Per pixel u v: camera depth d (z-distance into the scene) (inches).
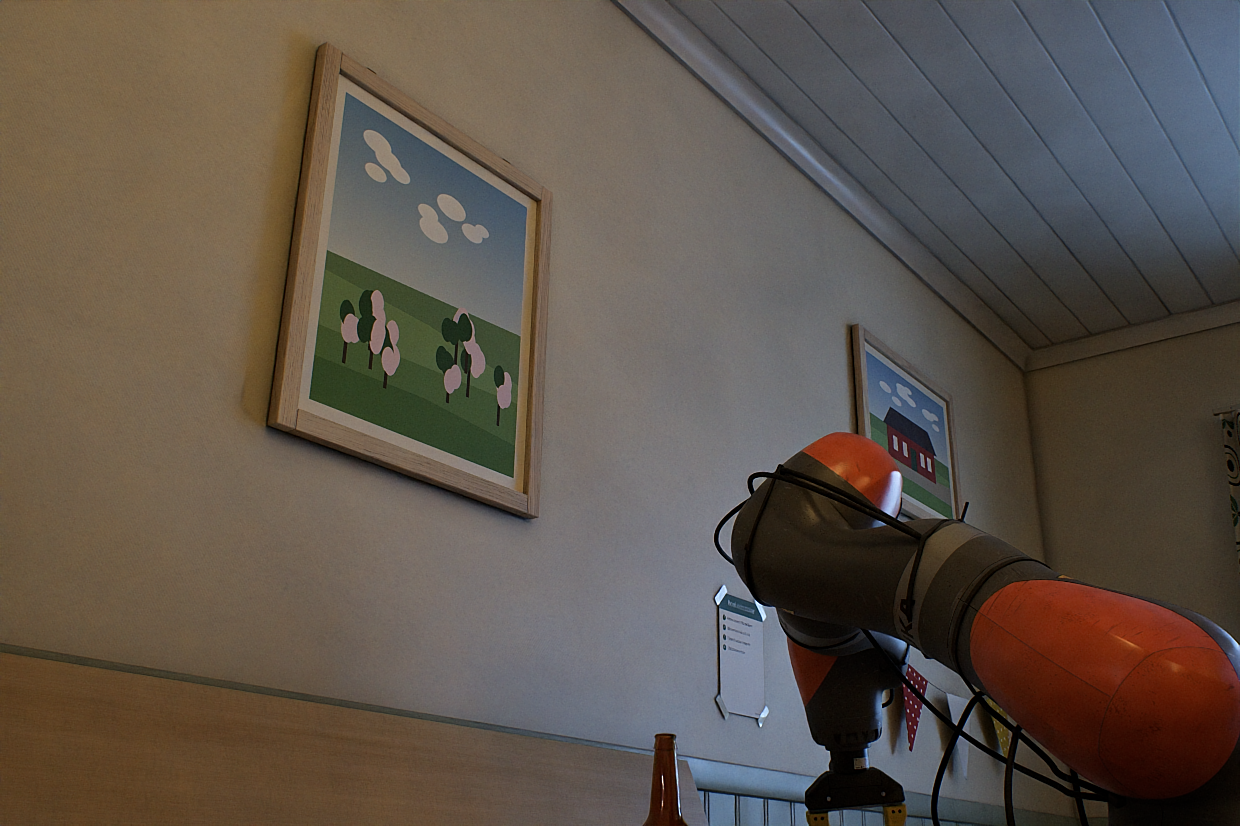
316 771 52.64
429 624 62.52
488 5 78.33
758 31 97.07
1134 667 37.02
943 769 45.33
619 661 74.63
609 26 90.07
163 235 54.52
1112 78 101.83
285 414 56.80
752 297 99.14
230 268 57.15
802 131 109.24
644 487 80.84
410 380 64.57
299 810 50.69
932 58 99.84
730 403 92.50
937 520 47.94
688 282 91.32
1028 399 153.16
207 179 57.17
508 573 68.22
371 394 62.07
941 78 102.27
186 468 52.90
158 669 49.73
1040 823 124.89
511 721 65.85
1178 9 93.72
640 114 90.95
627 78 90.55
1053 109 106.02
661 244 89.34
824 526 50.18
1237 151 111.50
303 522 57.41
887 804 64.71
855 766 64.33
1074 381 150.15
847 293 114.92
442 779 58.52
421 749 58.58
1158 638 37.72
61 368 49.17
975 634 42.68
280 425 56.67
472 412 67.99
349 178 64.13
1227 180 115.99
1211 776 38.05
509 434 70.15
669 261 89.74
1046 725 38.86
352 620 58.51
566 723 69.44
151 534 50.85
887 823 64.34
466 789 59.44
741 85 102.97
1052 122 107.81
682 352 88.45
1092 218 122.97
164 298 53.85
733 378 93.71
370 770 55.17
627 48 91.51
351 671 57.80
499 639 66.48
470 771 60.42
